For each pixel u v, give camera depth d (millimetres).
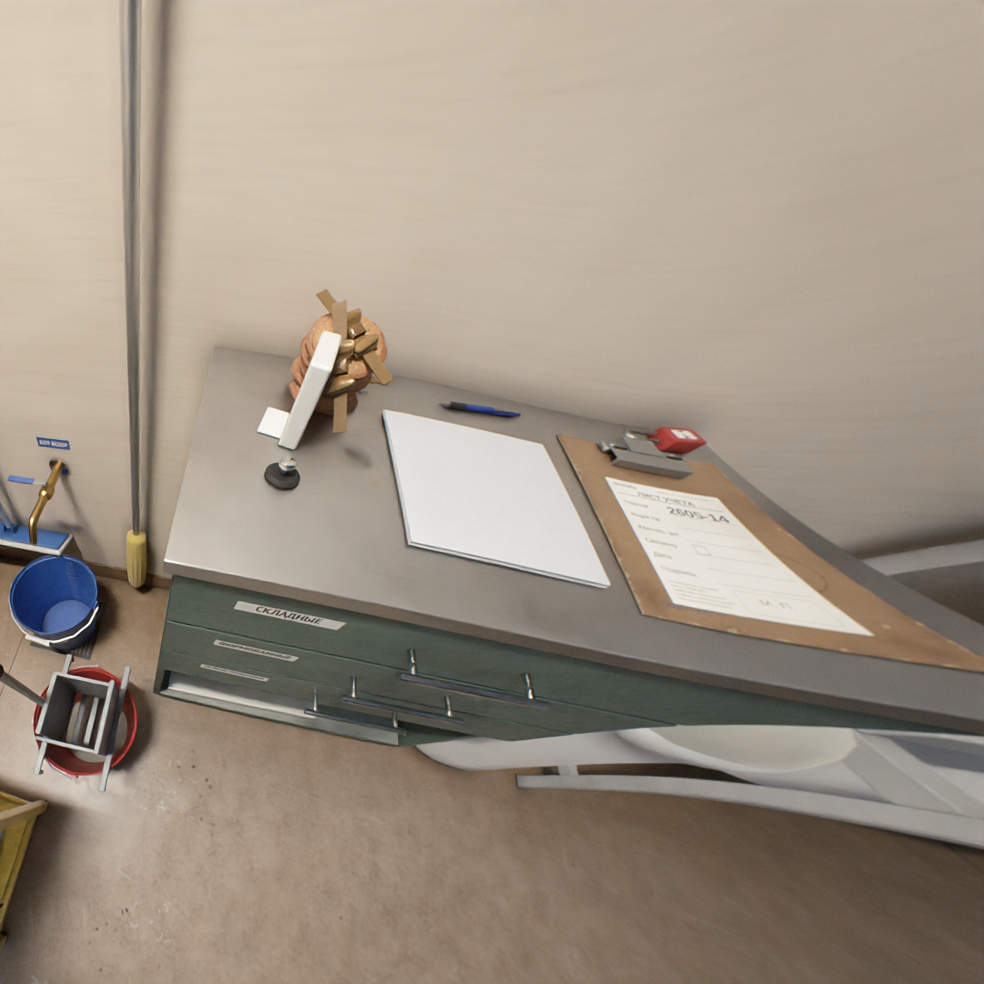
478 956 804
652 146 290
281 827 985
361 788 1023
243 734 1113
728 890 850
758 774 738
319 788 1030
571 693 403
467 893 873
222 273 467
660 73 268
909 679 284
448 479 401
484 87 279
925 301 348
